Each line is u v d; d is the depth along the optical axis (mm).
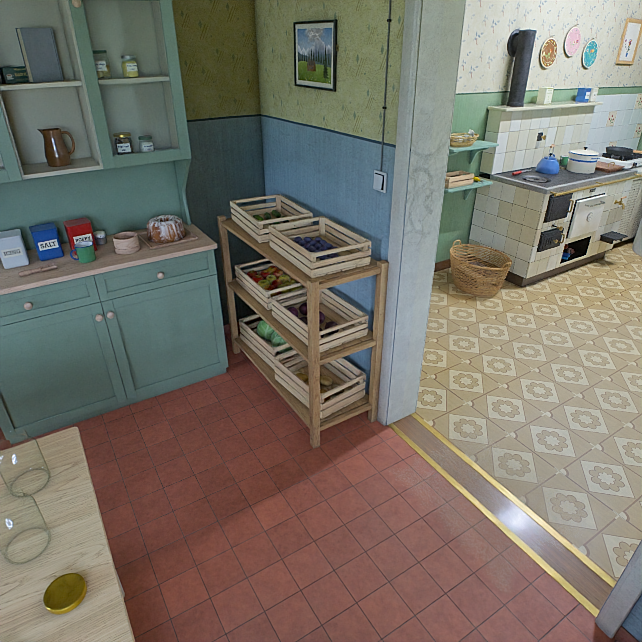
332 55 2032
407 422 2533
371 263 2122
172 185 2649
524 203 3678
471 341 3225
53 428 2472
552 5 3599
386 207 2019
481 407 2634
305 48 2187
